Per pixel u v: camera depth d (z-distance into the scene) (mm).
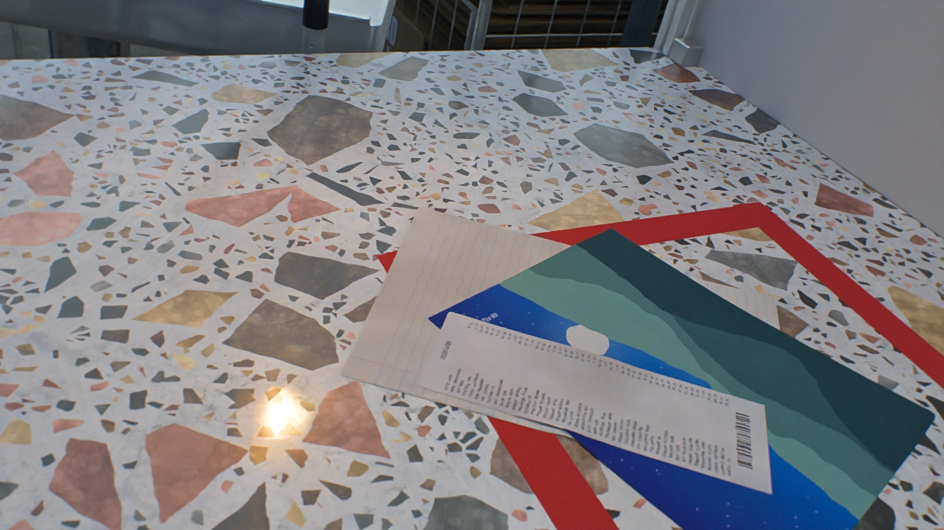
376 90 866
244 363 525
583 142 854
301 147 748
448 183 743
